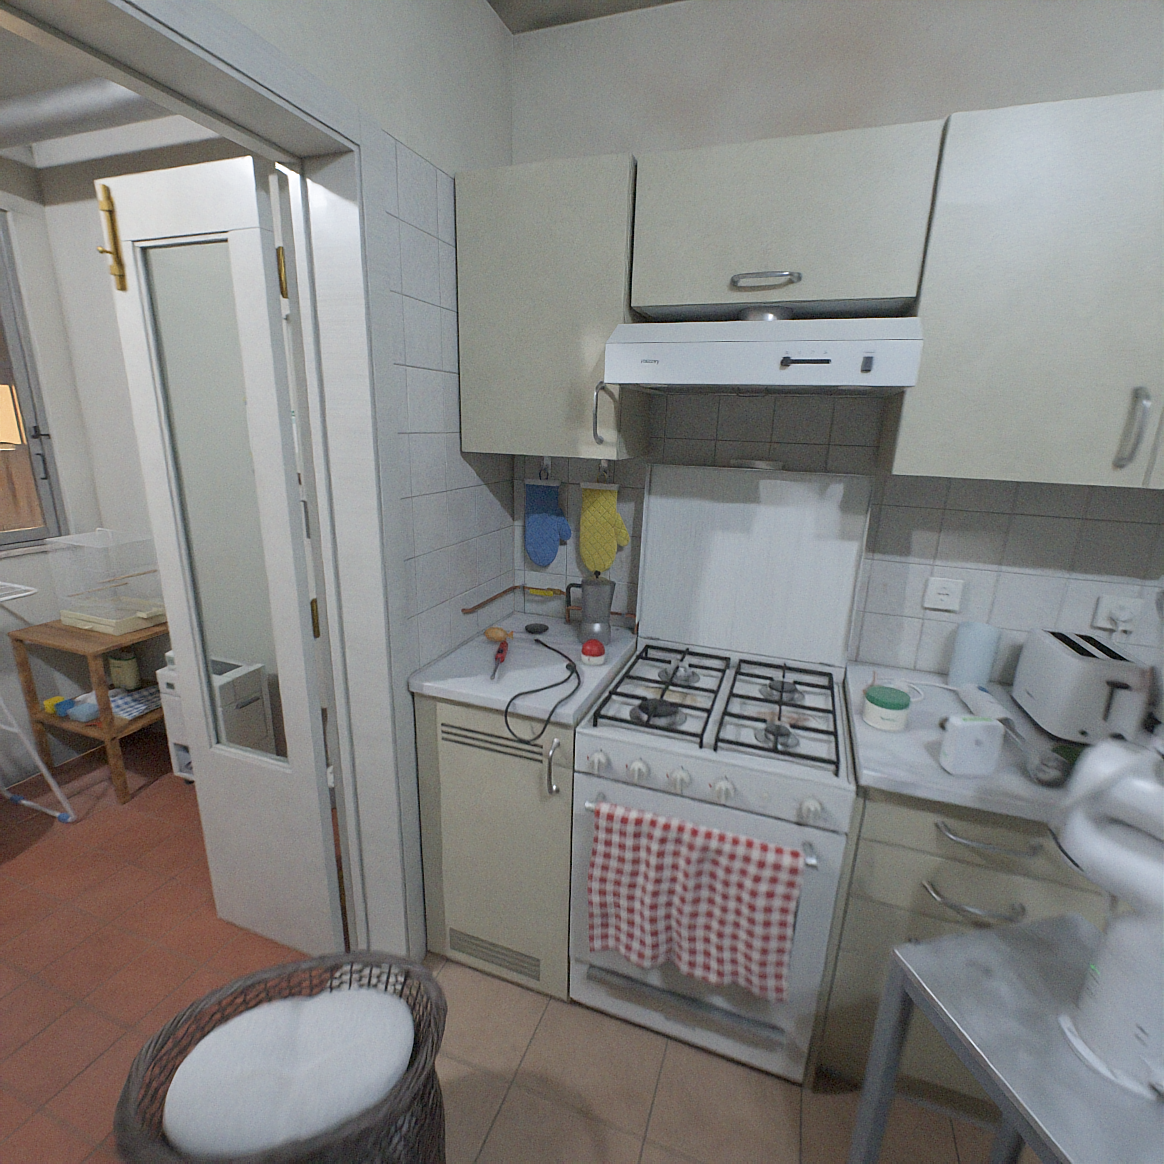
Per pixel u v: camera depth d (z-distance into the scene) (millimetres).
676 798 1317
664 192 1298
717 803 1293
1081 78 1253
